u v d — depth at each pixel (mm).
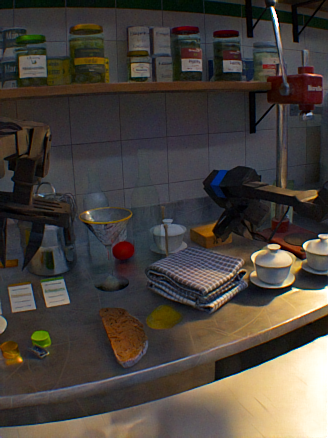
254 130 1333
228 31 1020
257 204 844
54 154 1069
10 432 422
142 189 1196
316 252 827
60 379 521
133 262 983
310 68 934
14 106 1003
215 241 1067
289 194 697
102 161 1131
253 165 1361
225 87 979
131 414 493
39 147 499
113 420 478
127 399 565
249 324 671
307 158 1469
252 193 761
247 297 774
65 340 633
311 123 1454
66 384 510
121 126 1140
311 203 617
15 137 390
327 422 427
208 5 1199
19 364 550
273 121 1372
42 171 535
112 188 1155
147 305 762
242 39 1270
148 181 1201
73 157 1093
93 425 464
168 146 1212
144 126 1170
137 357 567
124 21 1095
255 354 1150
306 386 524
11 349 566
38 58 825
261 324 667
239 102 1299
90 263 980
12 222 1043
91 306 759
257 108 1334
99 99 1100
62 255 901
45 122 1045
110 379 530
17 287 773
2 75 921
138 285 853
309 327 1269
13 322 682
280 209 1097
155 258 1006
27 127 444
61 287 798
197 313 723
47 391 490
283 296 764
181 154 1235
